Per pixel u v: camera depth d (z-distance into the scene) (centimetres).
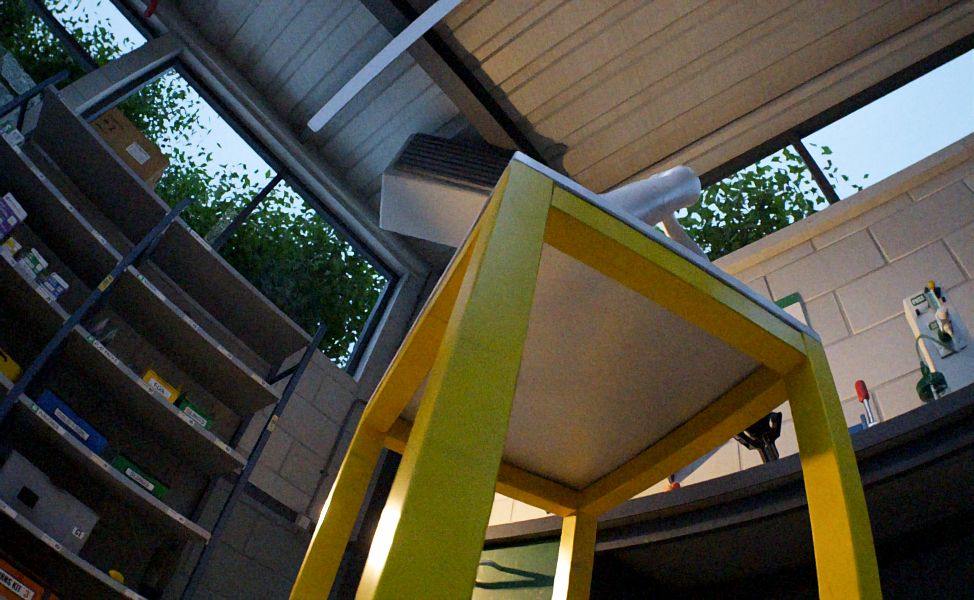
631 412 59.1
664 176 99.4
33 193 159.9
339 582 224.2
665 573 110.5
